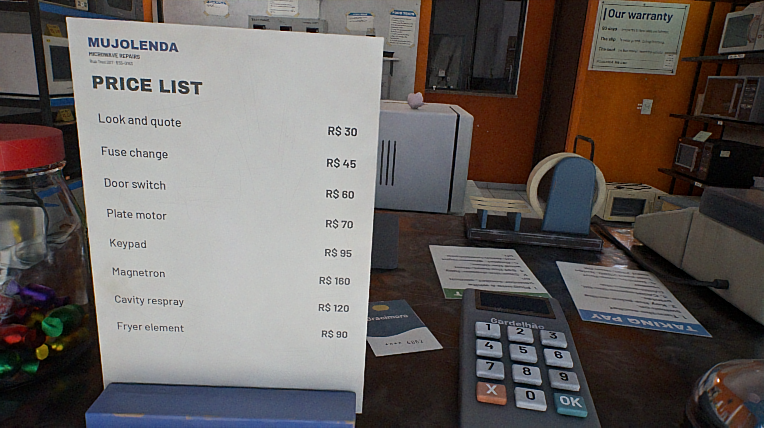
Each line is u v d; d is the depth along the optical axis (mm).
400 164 1232
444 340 390
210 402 269
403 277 507
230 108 243
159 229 259
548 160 630
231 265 265
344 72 240
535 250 613
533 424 265
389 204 1261
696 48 3987
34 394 300
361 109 245
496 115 5416
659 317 450
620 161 4252
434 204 1252
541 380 292
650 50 3999
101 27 231
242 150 249
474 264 552
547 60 5186
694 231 536
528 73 5285
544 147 5283
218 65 237
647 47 3994
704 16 3922
